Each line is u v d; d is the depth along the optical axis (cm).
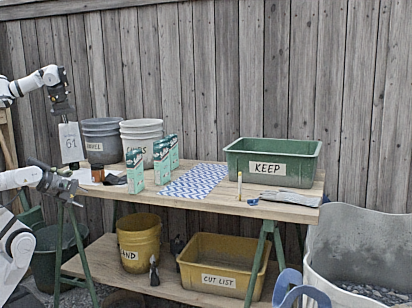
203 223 221.9
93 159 202.0
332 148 183.3
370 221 172.7
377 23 164.5
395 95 166.0
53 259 213.8
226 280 161.1
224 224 216.5
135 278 181.1
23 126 263.8
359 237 177.0
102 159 201.1
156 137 189.9
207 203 141.0
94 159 201.7
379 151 175.2
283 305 105.6
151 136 186.8
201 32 197.5
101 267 192.4
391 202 176.1
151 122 205.7
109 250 210.5
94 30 223.7
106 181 170.2
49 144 257.6
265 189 153.8
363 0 164.8
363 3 165.0
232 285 160.8
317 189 151.6
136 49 215.0
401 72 163.2
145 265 184.1
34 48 244.8
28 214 242.8
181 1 198.2
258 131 196.5
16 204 269.6
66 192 148.6
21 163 272.6
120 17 214.8
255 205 136.2
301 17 176.3
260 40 186.1
